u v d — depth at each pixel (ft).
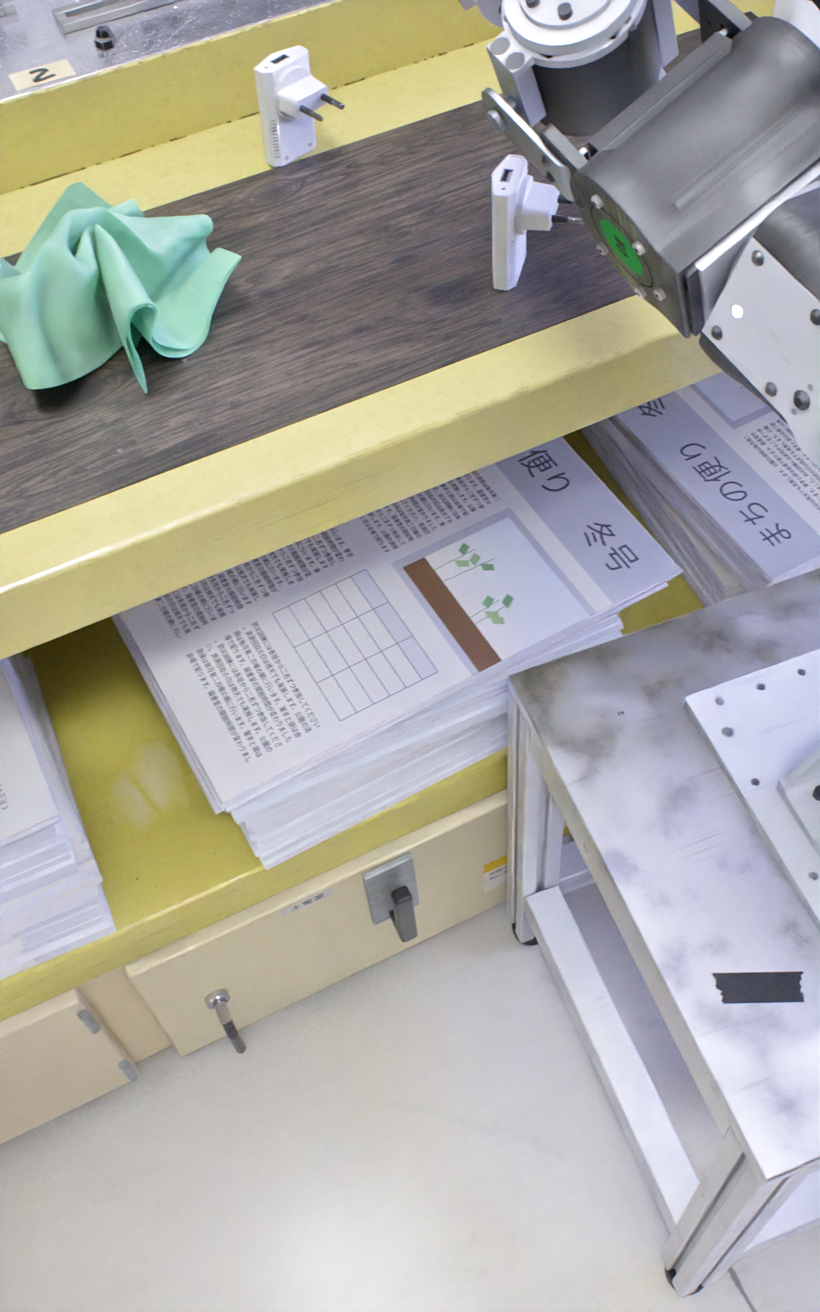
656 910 2.803
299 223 2.669
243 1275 3.844
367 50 2.933
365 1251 3.863
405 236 2.622
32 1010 3.529
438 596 3.428
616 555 3.477
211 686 3.299
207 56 2.773
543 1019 4.248
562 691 3.155
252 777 3.135
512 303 2.479
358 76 2.972
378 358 2.409
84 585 2.205
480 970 4.361
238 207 2.715
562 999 4.284
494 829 3.926
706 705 3.068
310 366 2.408
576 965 3.879
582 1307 3.740
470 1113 4.084
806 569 3.727
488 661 3.297
